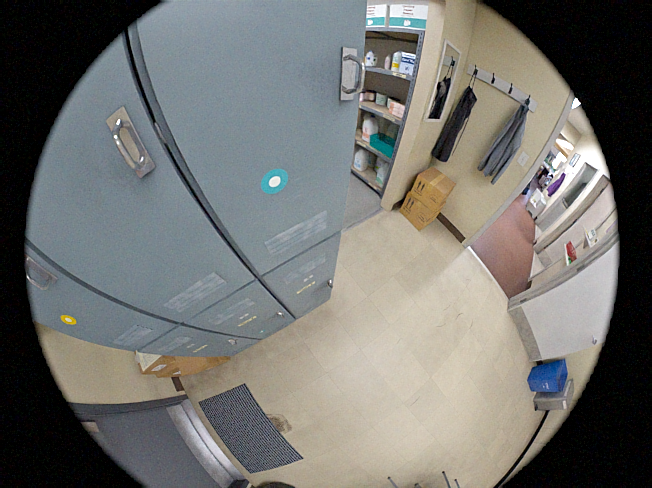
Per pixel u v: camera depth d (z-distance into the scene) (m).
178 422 0.610
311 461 0.669
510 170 0.781
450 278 1.434
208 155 0.170
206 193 0.208
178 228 0.213
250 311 0.612
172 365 0.757
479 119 0.781
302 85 0.161
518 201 2.245
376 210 1.837
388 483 0.465
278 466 0.616
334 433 0.821
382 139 1.712
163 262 0.229
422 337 1.185
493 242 1.655
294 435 0.807
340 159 0.313
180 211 0.197
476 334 1.131
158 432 0.372
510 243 1.654
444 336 1.168
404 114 1.047
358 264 1.522
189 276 0.296
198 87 0.098
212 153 0.172
